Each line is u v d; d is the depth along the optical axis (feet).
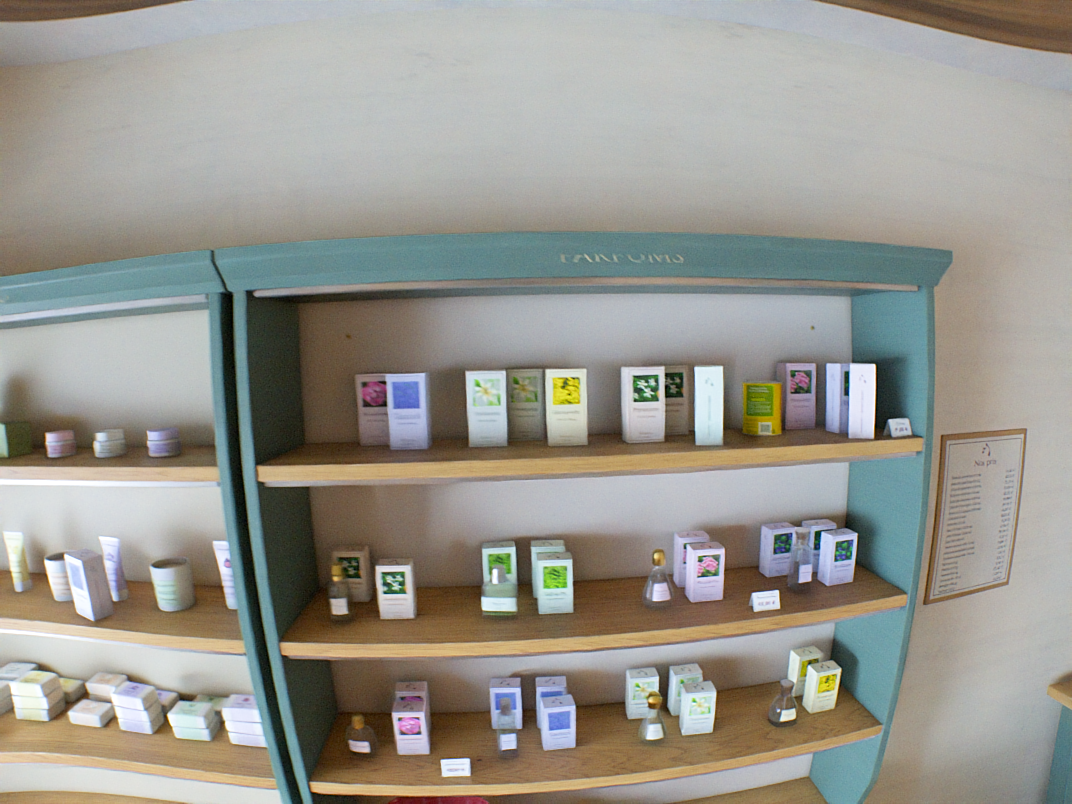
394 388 3.251
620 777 3.116
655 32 3.596
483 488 3.723
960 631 4.213
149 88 3.364
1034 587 4.257
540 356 3.675
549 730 3.381
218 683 3.713
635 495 3.800
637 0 3.421
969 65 3.697
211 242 3.514
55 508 3.511
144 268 2.521
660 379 3.296
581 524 3.791
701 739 3.405
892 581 3.331
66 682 3.508
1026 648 4.320
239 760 3.104
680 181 3.703
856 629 3.710
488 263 2.734
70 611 2.973
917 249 2.795
